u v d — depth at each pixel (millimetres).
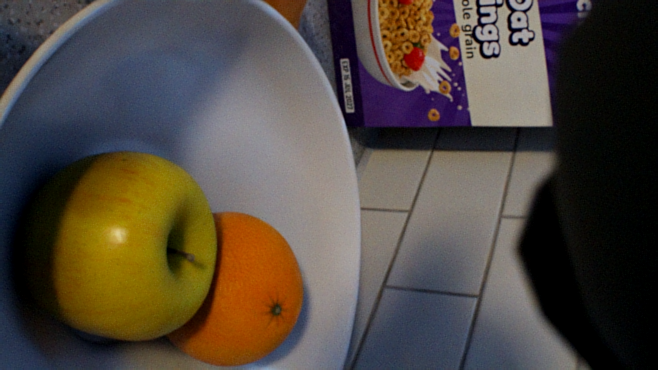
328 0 470
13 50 225
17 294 208
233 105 302
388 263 444
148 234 193
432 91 453
